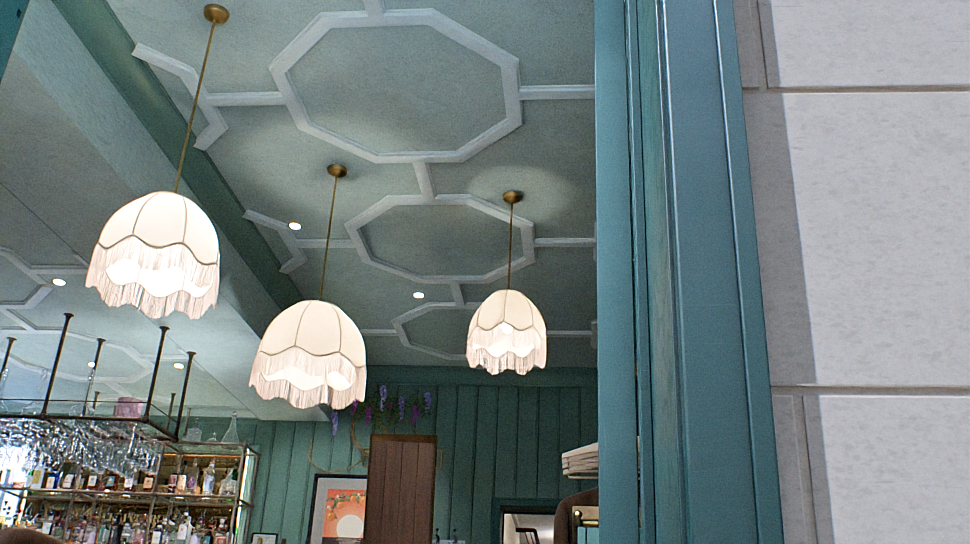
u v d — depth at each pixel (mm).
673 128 794
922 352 708
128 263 3387
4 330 6201
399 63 4024
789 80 832
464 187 4976
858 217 764
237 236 5475
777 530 633
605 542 966
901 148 790
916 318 720
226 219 5293
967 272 733
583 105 4247
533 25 3758
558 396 7572
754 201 780
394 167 4819
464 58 3973
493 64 4002
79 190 4236
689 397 687
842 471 674
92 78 3857
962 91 815
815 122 809
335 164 4812
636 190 1044
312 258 5872
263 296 6000
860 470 673
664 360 797
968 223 752
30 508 7185
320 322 4236
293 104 4295
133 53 3990
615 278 1100
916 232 753
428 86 4167
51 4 3541
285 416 7583
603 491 990
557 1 3622
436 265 5886
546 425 7472
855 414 691
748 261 726
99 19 3786
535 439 7429
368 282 6174
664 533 789
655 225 892
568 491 7219
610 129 1195
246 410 7715
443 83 4142
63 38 3630
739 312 713
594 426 7432
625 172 1163
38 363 6905
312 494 7370
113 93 4036
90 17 3752
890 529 652
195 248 3135
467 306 6410
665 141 815
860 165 786
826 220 766
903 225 757
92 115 3860
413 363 7628
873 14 857
